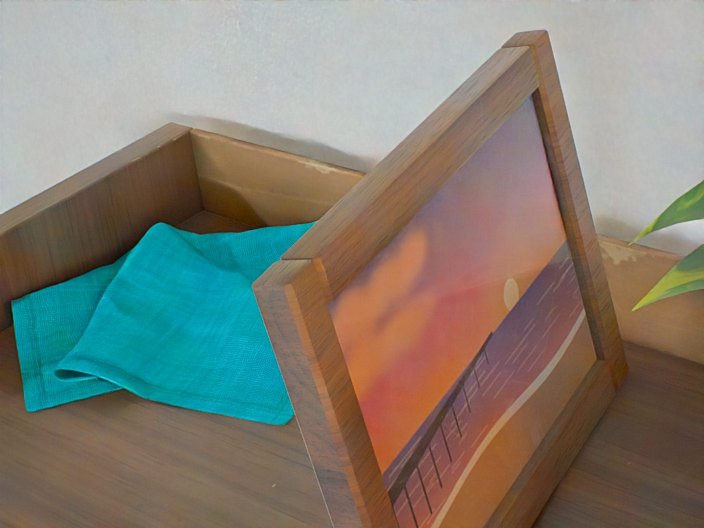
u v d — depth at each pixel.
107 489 0.692
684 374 0.716
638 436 0.679
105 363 0.762
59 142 1.026
